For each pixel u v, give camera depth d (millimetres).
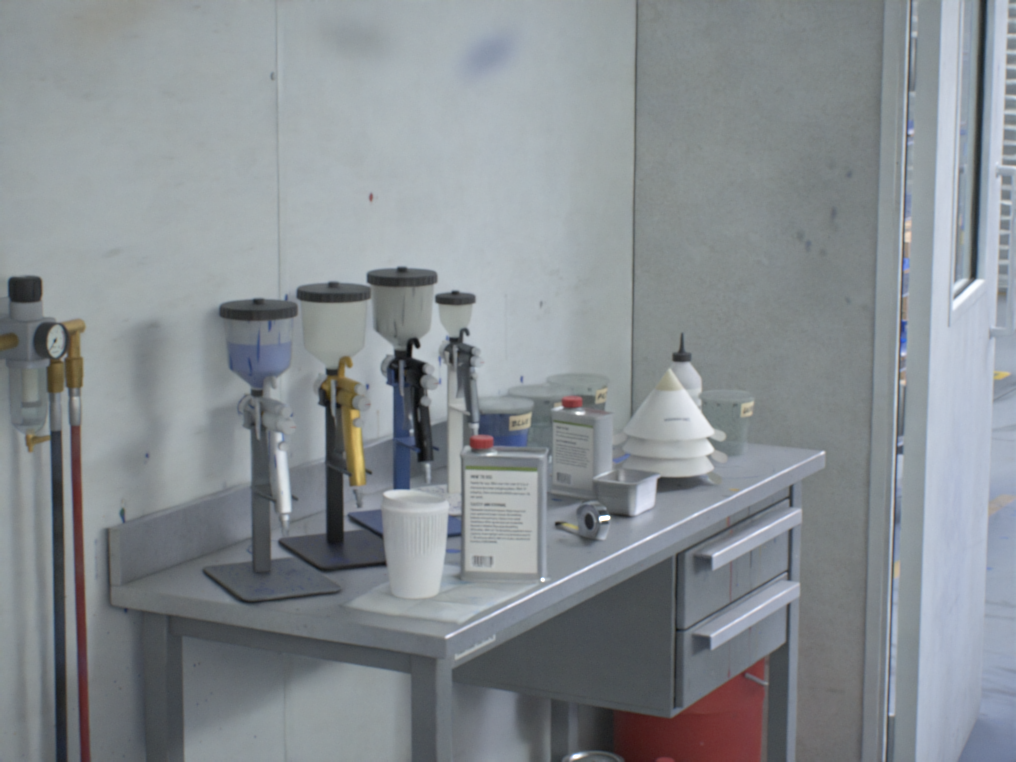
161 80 3388
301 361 3764
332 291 3465
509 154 4299
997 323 11610
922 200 4565
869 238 4547
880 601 4642
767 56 4588
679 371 4272
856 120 4524
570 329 4569
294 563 3448
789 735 4311
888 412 4578
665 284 4760
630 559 3585
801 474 4168
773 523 4073
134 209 3360
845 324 4595
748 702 4576
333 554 3500
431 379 3592
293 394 3753
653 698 3895
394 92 3938
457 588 3342
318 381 3540
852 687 4701
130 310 3371
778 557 4195
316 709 3891
